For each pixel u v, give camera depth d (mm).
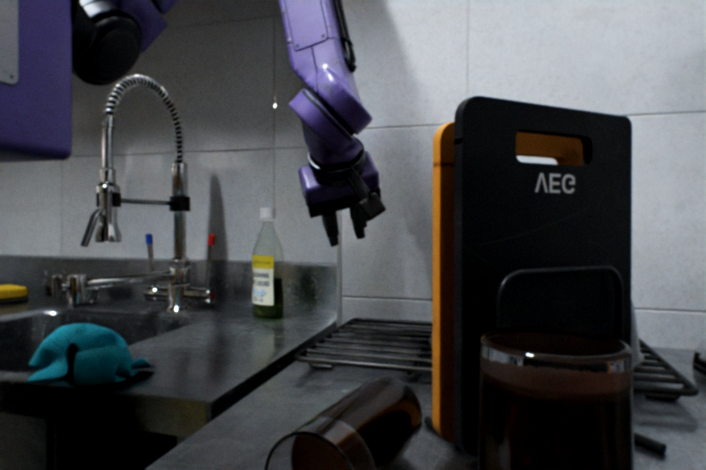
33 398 602
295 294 1122
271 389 579
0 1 441
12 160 521
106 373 580
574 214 442
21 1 463
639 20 794
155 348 769
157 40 1248
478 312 395
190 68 1224
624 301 472
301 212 1149
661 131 786
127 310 1096
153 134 1253
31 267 1321
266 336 850
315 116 535
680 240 780
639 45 794
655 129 788
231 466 397
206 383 603
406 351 670
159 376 630
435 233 418
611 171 463
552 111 430
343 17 598
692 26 774
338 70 548
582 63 816
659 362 614
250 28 1181
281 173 1162
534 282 422
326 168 602
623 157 471
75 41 545
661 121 786
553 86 828
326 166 598
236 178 1192
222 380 613
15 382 609
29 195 1358
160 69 1247
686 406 527
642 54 793
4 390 613
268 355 726
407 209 893
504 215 407
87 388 583
